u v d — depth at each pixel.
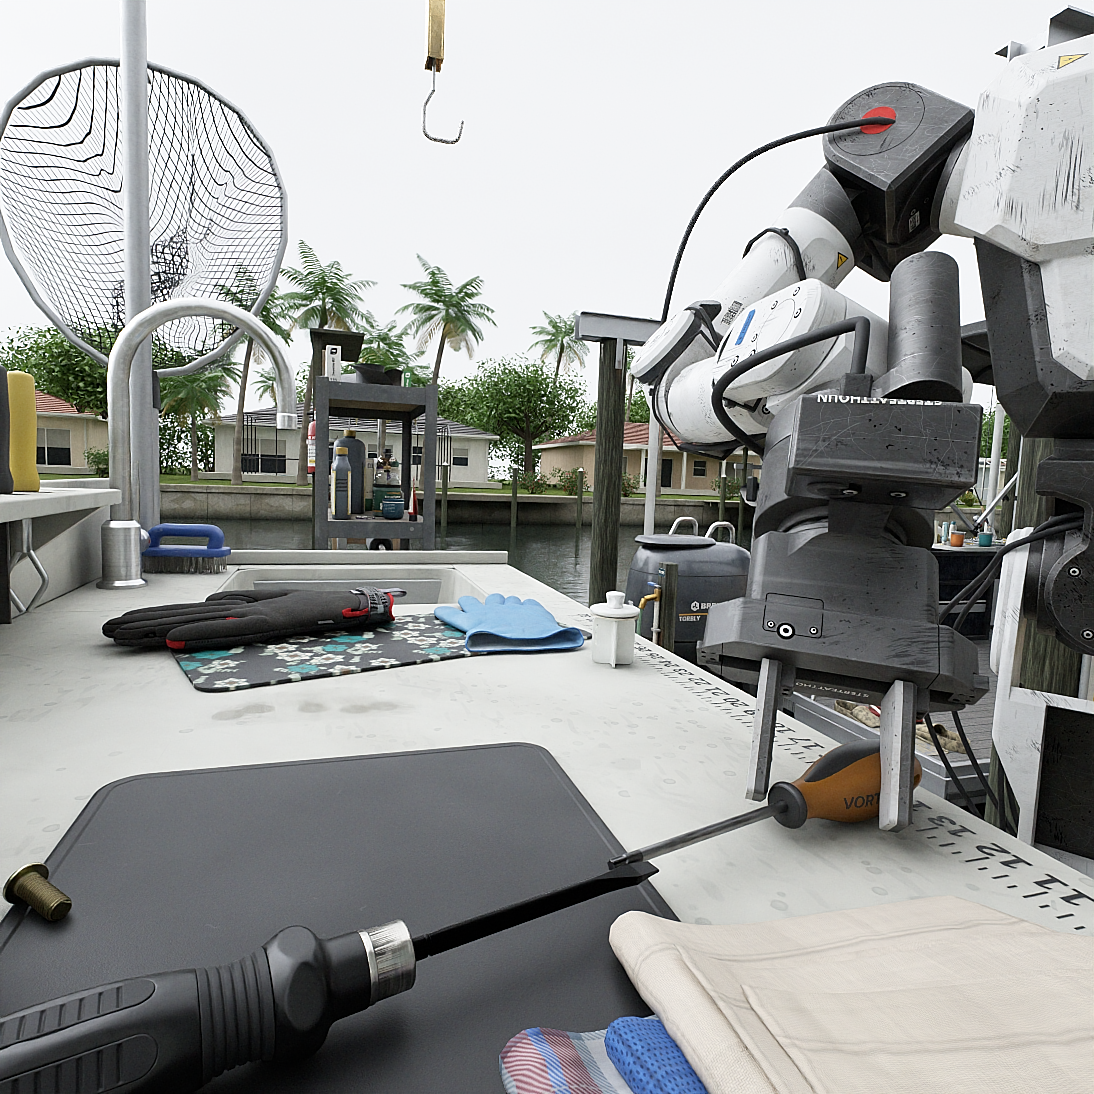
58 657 0.532
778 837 0.301
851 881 0.269
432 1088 0.169
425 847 0.278
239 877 0.253
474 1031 0.187
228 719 0.414
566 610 0.800
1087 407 0.538
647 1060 0.163
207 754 0.364
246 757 0.362
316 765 0.351
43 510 0.494
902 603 0.312
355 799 0.316
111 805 0.302
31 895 0.227
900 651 0.298
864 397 0.267
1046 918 0.250
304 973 0.171
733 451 0.641
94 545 0.873
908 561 0.321
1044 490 0.568
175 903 0.236
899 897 0.260
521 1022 0.191
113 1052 0.149
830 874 0.274
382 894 0.246
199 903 0.237
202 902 0.237
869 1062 0.155
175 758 0.358
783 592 0.326
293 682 0.492
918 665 0.294
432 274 29.302
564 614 0.776
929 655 0.295
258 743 0.381
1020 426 0.584
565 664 0.568
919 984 0.189
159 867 0.257
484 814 0.307
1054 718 0.604
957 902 0.253
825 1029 0.166
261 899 0.240
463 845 0.280
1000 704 0.598
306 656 0.550
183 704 0.438
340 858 0.268
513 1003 0.197
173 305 0.824
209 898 0.240
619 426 5.122
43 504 0.494
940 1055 0.159
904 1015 0.174
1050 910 0.255
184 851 0.268
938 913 0.244
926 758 2.612
